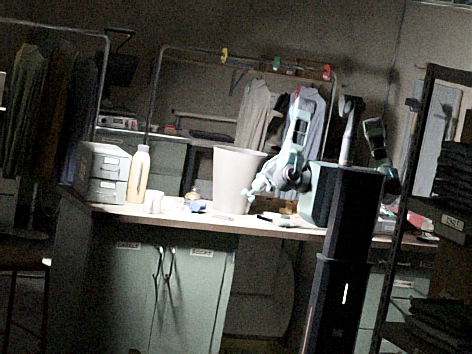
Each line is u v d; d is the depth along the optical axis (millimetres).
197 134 9539
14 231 9314
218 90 10069
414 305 4279
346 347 5673
